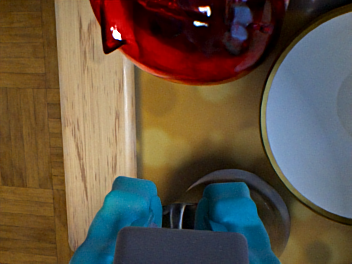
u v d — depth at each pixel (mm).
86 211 584
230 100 520
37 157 1346
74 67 552
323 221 521
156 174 555
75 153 573
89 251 265
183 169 546
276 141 472
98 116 557
